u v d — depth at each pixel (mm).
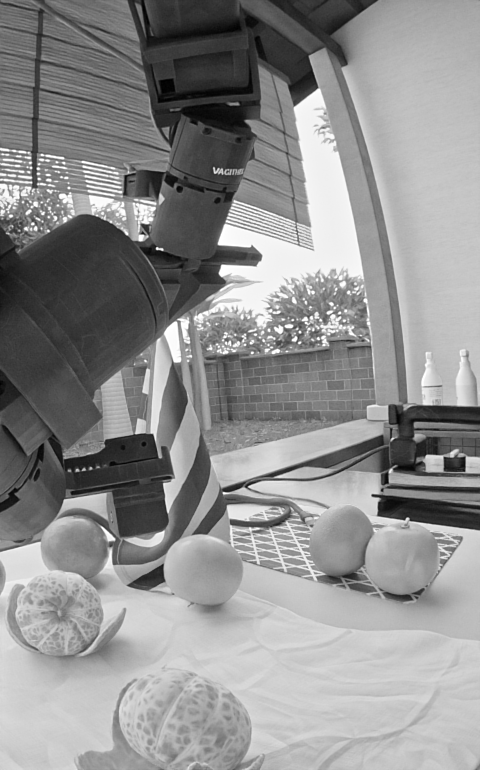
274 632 271
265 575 369
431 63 1146
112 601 350
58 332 129
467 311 1388
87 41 927
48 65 885
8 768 163
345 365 8456
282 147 1478
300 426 7847
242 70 203
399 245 1568
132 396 9742
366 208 1470
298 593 325
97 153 1016
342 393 8621
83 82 953
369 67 1385
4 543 585
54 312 131
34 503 183
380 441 1233
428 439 1500
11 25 787
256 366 10530
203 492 383
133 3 182
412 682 188
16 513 177
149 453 242
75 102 954
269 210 1448
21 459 153
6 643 285
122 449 252
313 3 1290
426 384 1158
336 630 260
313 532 341
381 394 1589
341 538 317
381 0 1164
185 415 382
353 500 591
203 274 351
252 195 1404
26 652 272
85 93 960
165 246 313
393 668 206
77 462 240
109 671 248
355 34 1360
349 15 1339
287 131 1497
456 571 300
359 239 1532
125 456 241
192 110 250
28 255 137
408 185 1454
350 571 324
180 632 290
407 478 502
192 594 300
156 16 161
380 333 1548
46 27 846
